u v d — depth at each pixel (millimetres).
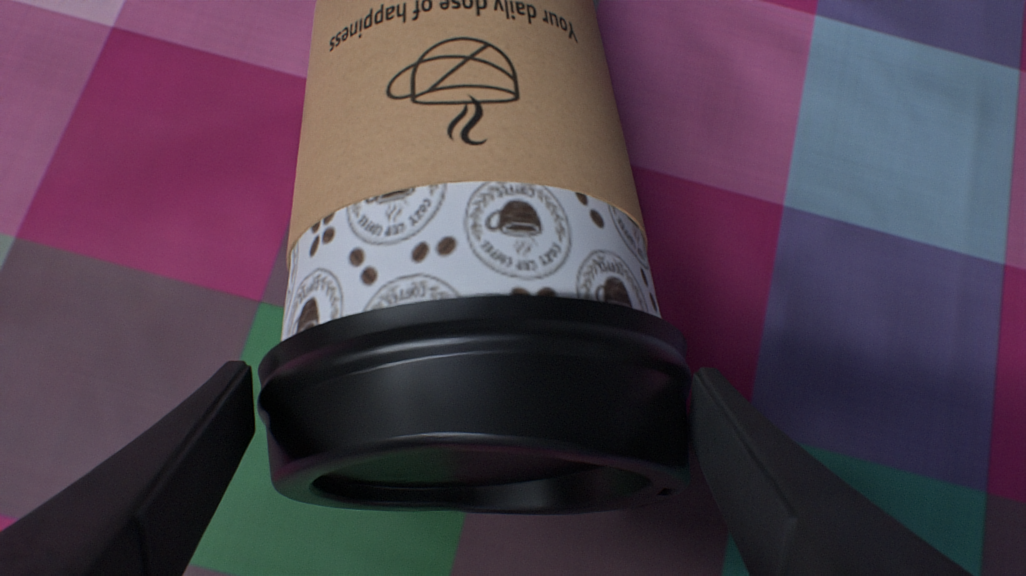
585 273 151
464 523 212
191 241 226
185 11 246
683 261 237
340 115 167
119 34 242
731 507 137
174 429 130
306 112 182
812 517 111
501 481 200
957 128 257
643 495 177
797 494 117
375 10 174
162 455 122
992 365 236
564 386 138
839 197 247
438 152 154
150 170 231
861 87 258
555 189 156
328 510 210
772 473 124
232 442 147
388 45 168
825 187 248
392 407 135
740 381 229
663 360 152
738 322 233
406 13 170
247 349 220
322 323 144
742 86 255
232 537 206
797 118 253
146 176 230
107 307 219
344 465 144
